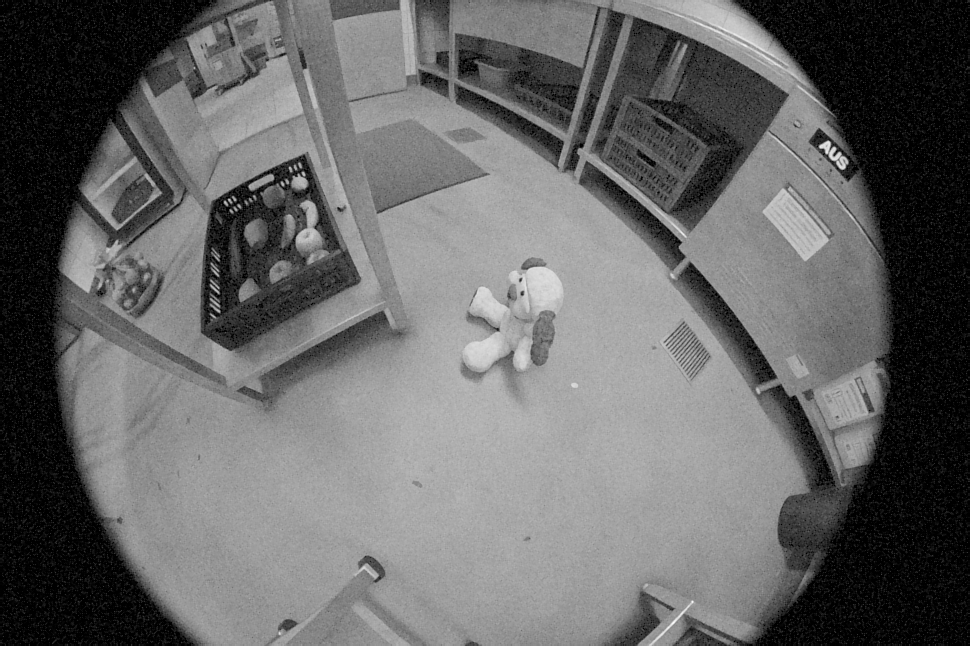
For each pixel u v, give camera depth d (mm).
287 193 809
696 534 558
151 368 683
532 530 591
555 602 497
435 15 1410
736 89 669
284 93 2092
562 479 652
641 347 837
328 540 543
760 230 549
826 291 407
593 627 453
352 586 369
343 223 750
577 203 1151
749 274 643
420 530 581
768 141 395
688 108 899
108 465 465
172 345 737
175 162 493
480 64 1320
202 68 3053
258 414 673
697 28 357
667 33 620
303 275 530
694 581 486
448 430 701
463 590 513
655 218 1168
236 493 558
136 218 918
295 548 519
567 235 1045
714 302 955
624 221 1125
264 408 677
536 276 582
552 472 661
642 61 815
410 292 884
